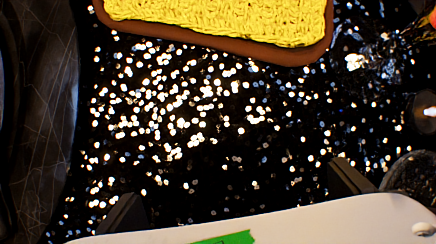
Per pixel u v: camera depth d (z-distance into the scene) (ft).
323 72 0.751
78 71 0.664
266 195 0.737
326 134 0.746
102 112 0.730
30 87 0.681
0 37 0.711
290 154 0.742
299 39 0.707
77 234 0.724
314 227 0.207
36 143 0.672
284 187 0.739
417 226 0.178
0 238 0.598
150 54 0.738
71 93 0.665
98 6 0.711
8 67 0.710
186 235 0.233
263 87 0.745
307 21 0.707
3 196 0.636
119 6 0.700
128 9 0.699
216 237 0.219
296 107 0.746
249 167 0.738
